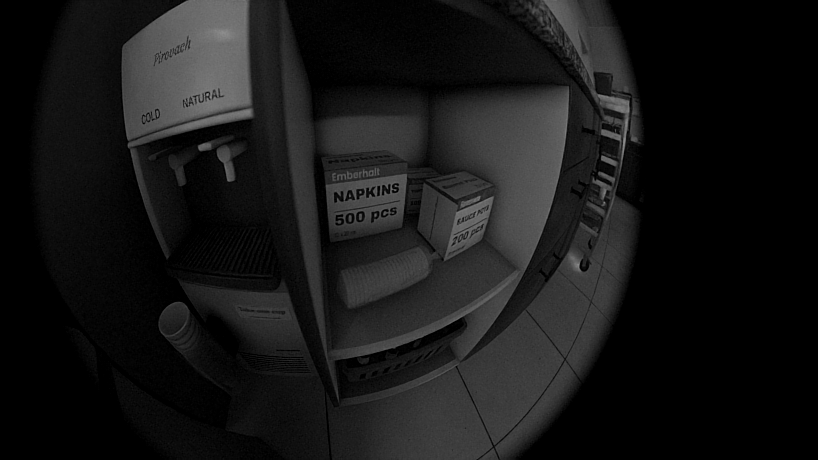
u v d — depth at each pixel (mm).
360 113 544
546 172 167
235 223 348
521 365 212
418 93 543
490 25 78
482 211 292
